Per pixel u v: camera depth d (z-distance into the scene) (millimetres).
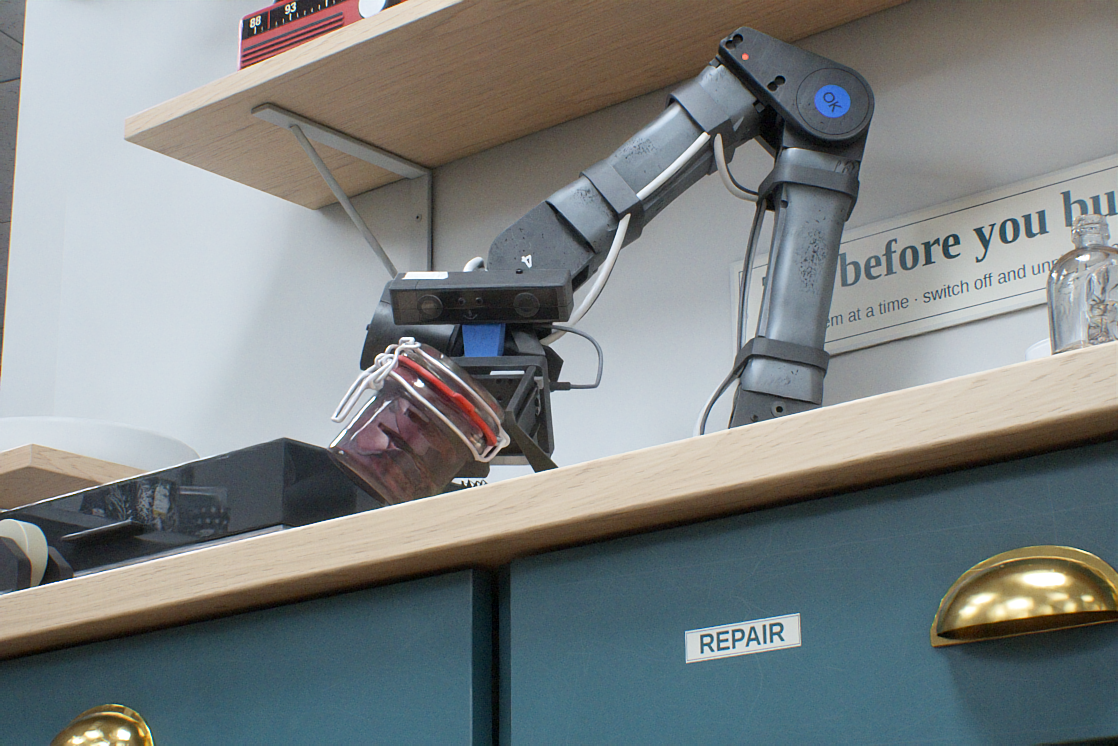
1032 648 1015
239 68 2094
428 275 1569
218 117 1999
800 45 1864
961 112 1743
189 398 2281
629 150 1651
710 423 1834
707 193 1893
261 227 2269
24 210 2552
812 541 1107
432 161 2101
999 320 1677
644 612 1165
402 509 1256
